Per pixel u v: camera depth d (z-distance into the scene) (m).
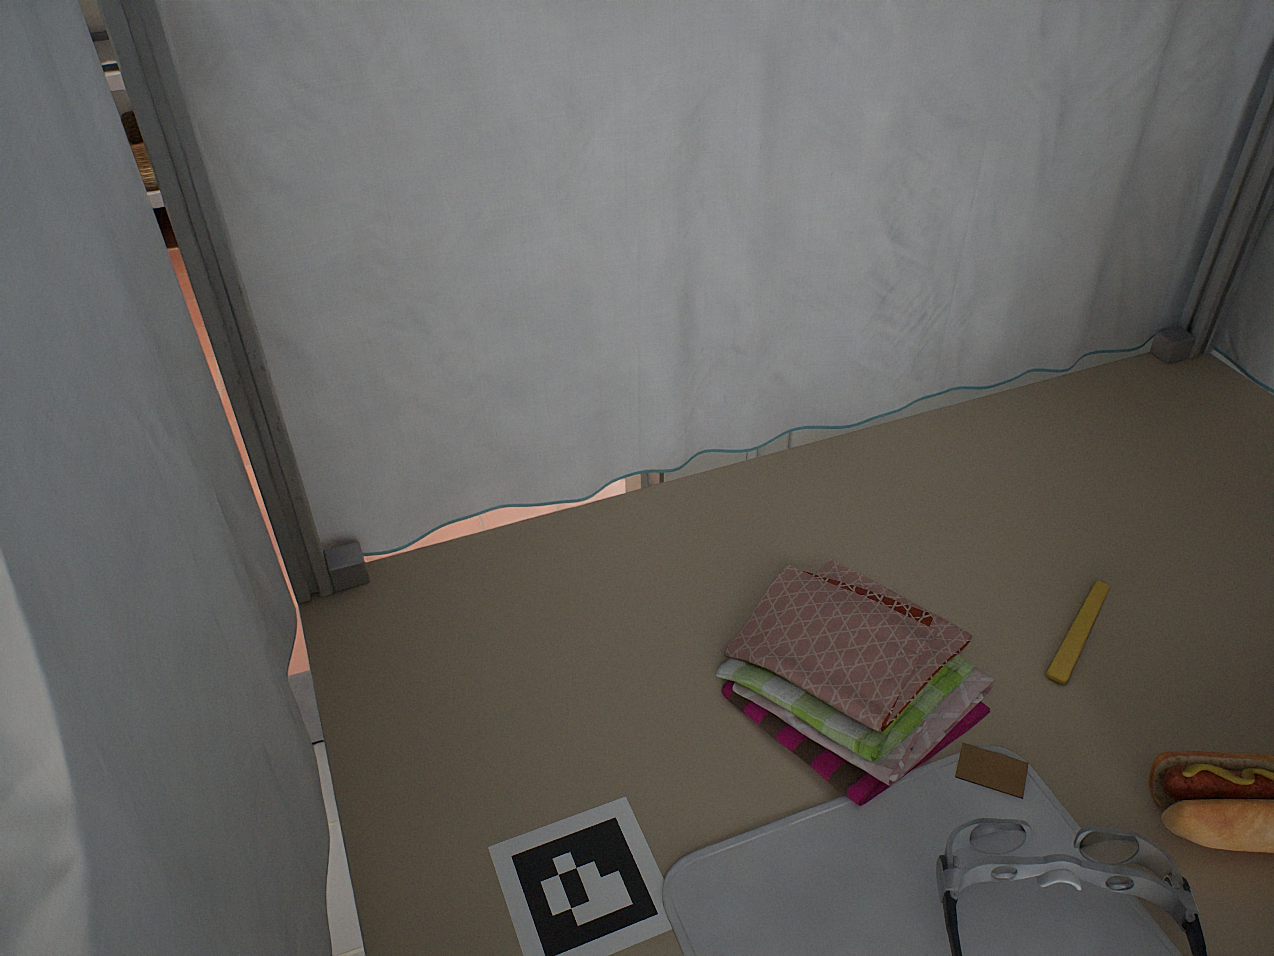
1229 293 1.058
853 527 0.912
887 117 0.825
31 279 0.304
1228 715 0.753
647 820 0.696
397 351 0.796
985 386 1.064
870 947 0.626
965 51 0.821
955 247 0.944
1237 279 1.049
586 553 0.893
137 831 0.258
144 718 0.320
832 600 0.827
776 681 0.761
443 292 0.780
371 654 0.811
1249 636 0.809
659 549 0.895
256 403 0.736
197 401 0.635
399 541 0.894
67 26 0.492
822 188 0.854
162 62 0.580
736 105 0.776
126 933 0.225
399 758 0.737
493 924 0.643
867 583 0.856
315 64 0.649
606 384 0.891
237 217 0.685
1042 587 0.853
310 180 0.687
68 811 0.208
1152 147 0.960
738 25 0.739
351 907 1.409
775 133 0.802
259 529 0.748
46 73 0.396
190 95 0.633
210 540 0.488
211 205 0.636
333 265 0.727
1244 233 1.010
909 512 0.925
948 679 0.770
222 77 0.628
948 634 0.812
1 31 0.325
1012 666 0.791
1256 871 0.661
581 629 0.827
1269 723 0.747
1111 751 0.731
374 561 0.890
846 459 0.984
